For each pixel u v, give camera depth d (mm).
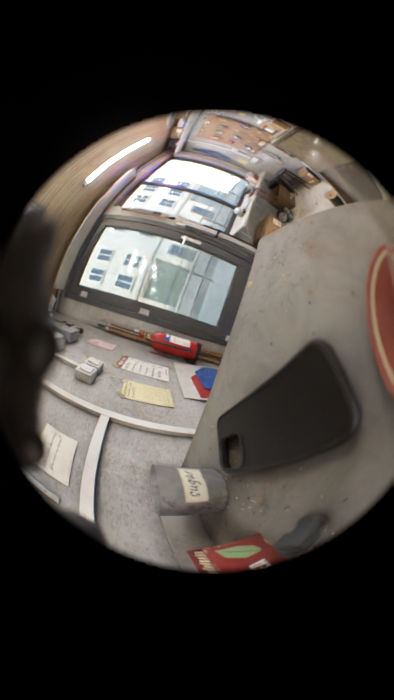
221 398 214
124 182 790
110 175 507
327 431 61
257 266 219
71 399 283
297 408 90
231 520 82
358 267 66
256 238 1472
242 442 126
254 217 1513
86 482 94
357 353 66
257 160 917
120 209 1019
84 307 1155
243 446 123
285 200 1296
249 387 166
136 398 507
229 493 117
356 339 69
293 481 68
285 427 92
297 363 103
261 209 1515
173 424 452
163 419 459
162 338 1163
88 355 639
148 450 297
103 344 894
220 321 1632
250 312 207
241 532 55
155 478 149
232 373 207
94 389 424
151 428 372
